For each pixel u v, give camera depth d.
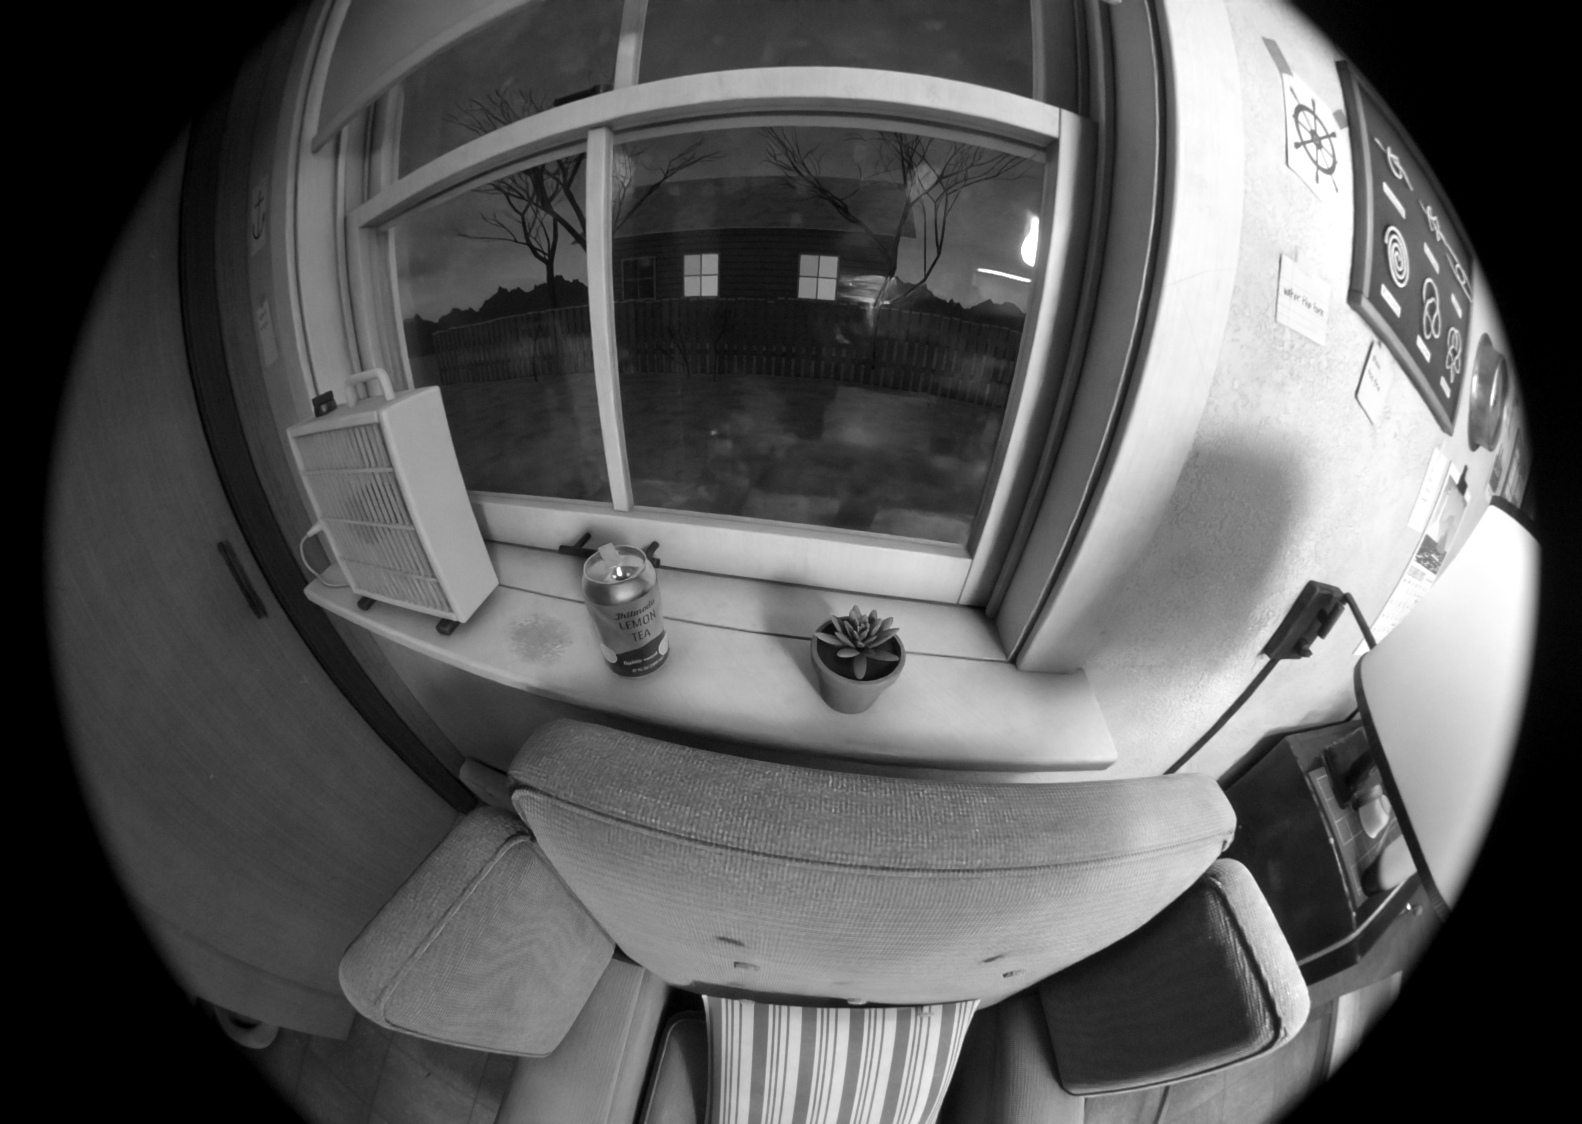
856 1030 0.312
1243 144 0.095
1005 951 0.232
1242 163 0.106
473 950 0.170
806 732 0.356
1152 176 0.159
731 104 0.244
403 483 0.303
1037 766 0.331
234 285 0.204
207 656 0.274
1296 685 0.392
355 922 0.458
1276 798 0.381
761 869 0.222
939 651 0.442
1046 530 0.379
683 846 0.228
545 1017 0.232
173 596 0.204
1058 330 0.312
